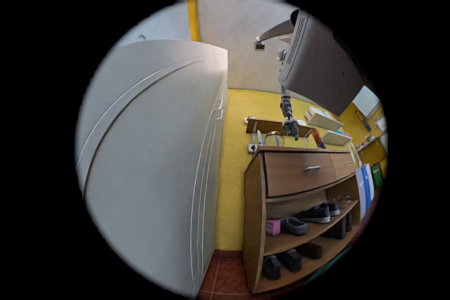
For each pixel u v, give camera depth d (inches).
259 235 7.99
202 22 14.78
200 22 14.52
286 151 13.09
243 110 45.04
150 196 3.02
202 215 10.66
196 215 8.61
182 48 3.46
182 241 4.39
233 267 8.93
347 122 38.37
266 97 54.92
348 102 4.26
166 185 4.54
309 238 6.02
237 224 19.72
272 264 6.63
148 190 2.98
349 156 11.79
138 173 2.54
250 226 13.10
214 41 28.28
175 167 5.78
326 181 9.67
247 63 42.25
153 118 3.42
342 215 5.82
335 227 6.76
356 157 27.82
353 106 26.17
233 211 21.88
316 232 6.49
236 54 36.91
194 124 8.96
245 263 9.12
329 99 5.58
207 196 14.17
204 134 12.67
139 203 2.20
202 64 7.86
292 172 11.16
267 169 11.58
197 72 7.27
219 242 16.43
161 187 4.04
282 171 11.33
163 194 4.09
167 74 3.43
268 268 5.26
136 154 2.51
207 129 13.73
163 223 3.30
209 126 15.14
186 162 7.55
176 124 5.71
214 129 19.43
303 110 50.22
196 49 5.28
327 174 10.30
